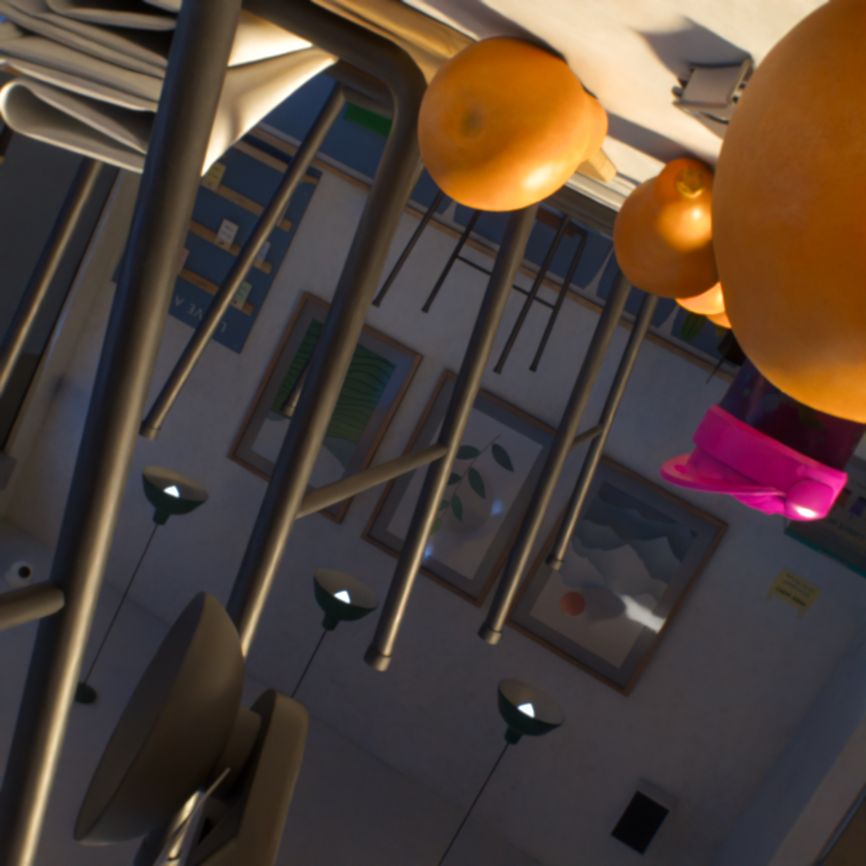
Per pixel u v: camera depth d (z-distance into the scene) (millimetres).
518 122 426
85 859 3215
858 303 154
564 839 4349
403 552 954
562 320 4146
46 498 4849
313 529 4512
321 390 572
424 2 492
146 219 369
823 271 155
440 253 4250
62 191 4143
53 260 1002
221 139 542
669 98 416
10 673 3874
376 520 4416
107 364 384
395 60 555
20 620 386
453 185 450
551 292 4147
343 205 4338
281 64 632
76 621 411
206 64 357
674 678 4165
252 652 4646
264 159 4258
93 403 389
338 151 4254
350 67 887
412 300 4300
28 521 4887
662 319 3982
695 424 4050
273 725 168
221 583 4653
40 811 437
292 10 564
